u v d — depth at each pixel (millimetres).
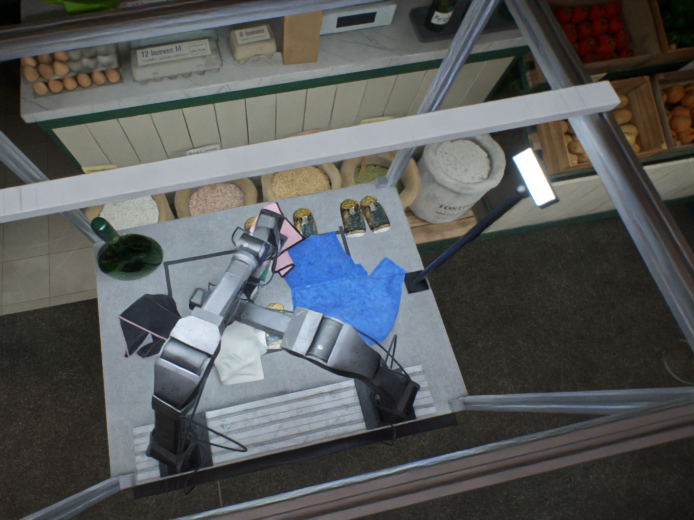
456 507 1746
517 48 1465
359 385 976
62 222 2182
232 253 1135
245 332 1052
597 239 2147
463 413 1869
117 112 1385
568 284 2067
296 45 1284
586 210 2025
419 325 1070
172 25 574
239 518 362
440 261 925
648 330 1991
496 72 1597
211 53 1274
